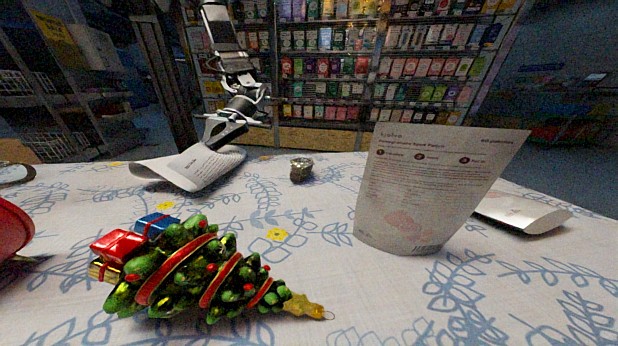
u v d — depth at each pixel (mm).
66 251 207
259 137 2548
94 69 1956
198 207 285
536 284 183
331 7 1742
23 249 208
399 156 167
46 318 148
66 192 316
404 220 187
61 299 161
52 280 176
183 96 656
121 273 130
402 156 166
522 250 221
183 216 265
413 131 157
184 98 664
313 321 150
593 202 1503
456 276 189
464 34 1665
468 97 1895
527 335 144
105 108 1952
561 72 3423
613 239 241
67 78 1723
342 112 2235
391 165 172
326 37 1867
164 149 2487
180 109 658
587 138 2886
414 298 168
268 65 2118
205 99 2518
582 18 3152
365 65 1922
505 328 148
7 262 193
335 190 341
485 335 144
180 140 714
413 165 166
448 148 155
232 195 318
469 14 1555
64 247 211
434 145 156
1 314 150
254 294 139
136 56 7571
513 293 174
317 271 191
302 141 2451
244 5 1867
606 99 3017
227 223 254
